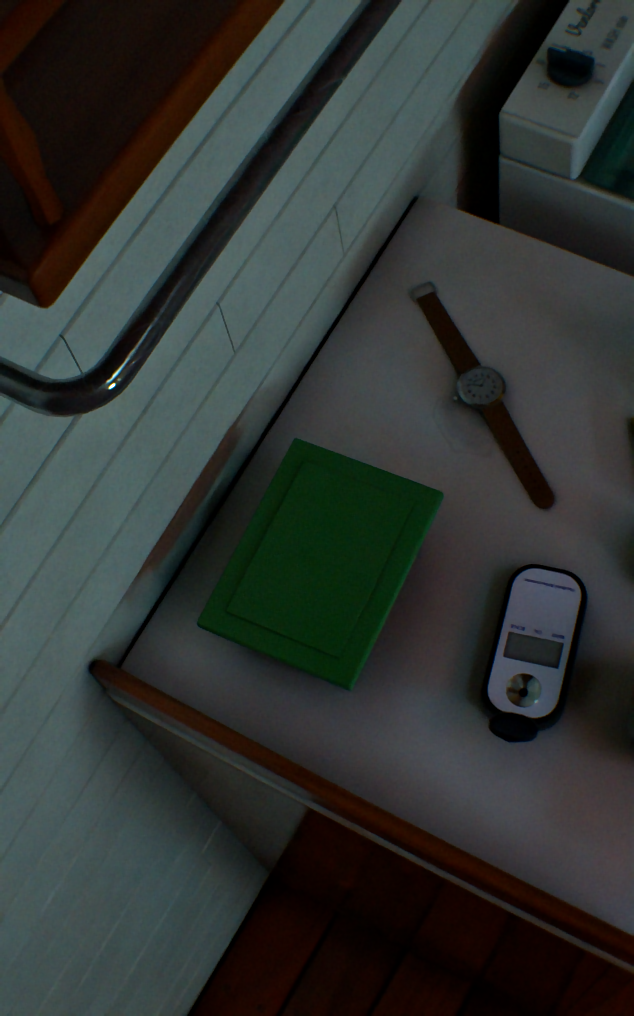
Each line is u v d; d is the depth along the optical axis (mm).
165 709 962
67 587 904
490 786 949
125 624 1018
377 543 965
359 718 986
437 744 968
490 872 877
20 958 1105
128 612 1014
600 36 1178
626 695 963
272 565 969
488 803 944
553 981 1189
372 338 1128
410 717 980
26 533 823
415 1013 1694
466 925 1137
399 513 972
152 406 906
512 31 1245
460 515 1046
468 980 1677
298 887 1730
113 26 406
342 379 1115
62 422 807
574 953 952
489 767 955
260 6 410
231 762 991
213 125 815
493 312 1123
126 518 946
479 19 1150
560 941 932
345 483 989
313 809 982
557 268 1134
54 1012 1245
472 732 969
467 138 1256
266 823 1237
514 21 1238
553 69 1154
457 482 1059
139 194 773
